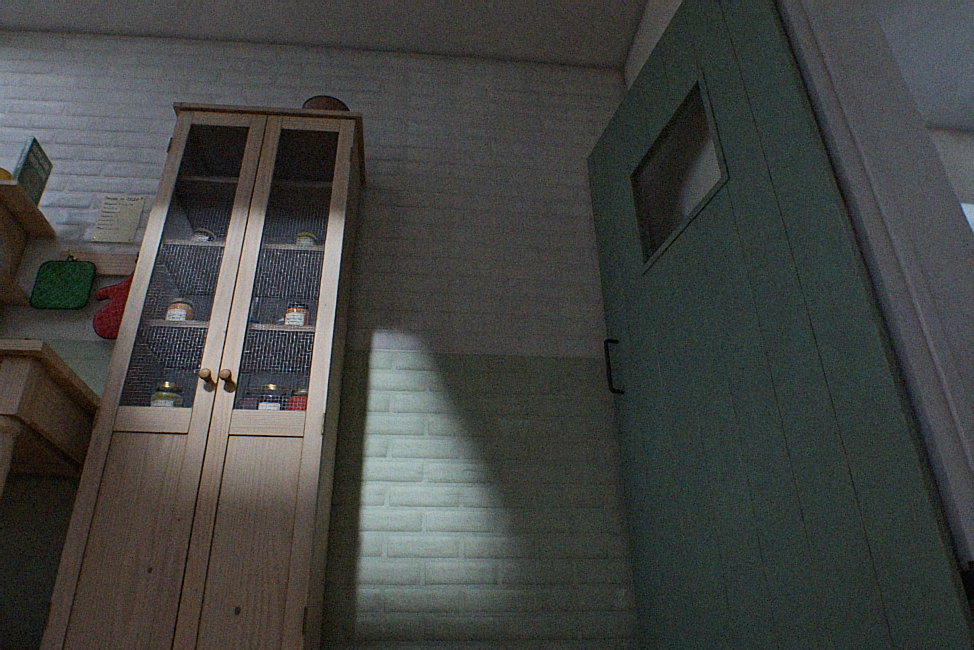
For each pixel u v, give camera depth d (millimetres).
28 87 2695
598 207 2576
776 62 1618
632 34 2935
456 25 2885
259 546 1651
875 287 1328
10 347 1523
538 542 2061
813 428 1365
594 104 2973
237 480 1721
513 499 2113
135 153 2588
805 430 1386
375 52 2983
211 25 2855
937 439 1153
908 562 1110
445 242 2545
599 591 2009
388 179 2654
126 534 1629
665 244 2035
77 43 2833
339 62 2932
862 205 1394
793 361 1446
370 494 2074
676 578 1772
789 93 1558
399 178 2666
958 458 1140
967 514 1093
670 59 2148
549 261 2551
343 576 1956
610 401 2306
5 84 2687
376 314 2368
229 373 1807
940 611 1041
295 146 2259
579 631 1952
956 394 1187
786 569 1387
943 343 1236
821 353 1369
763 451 1505
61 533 1922
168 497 1682
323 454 1811
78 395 1754
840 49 1636
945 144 3112
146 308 2017
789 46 1678
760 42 1689
